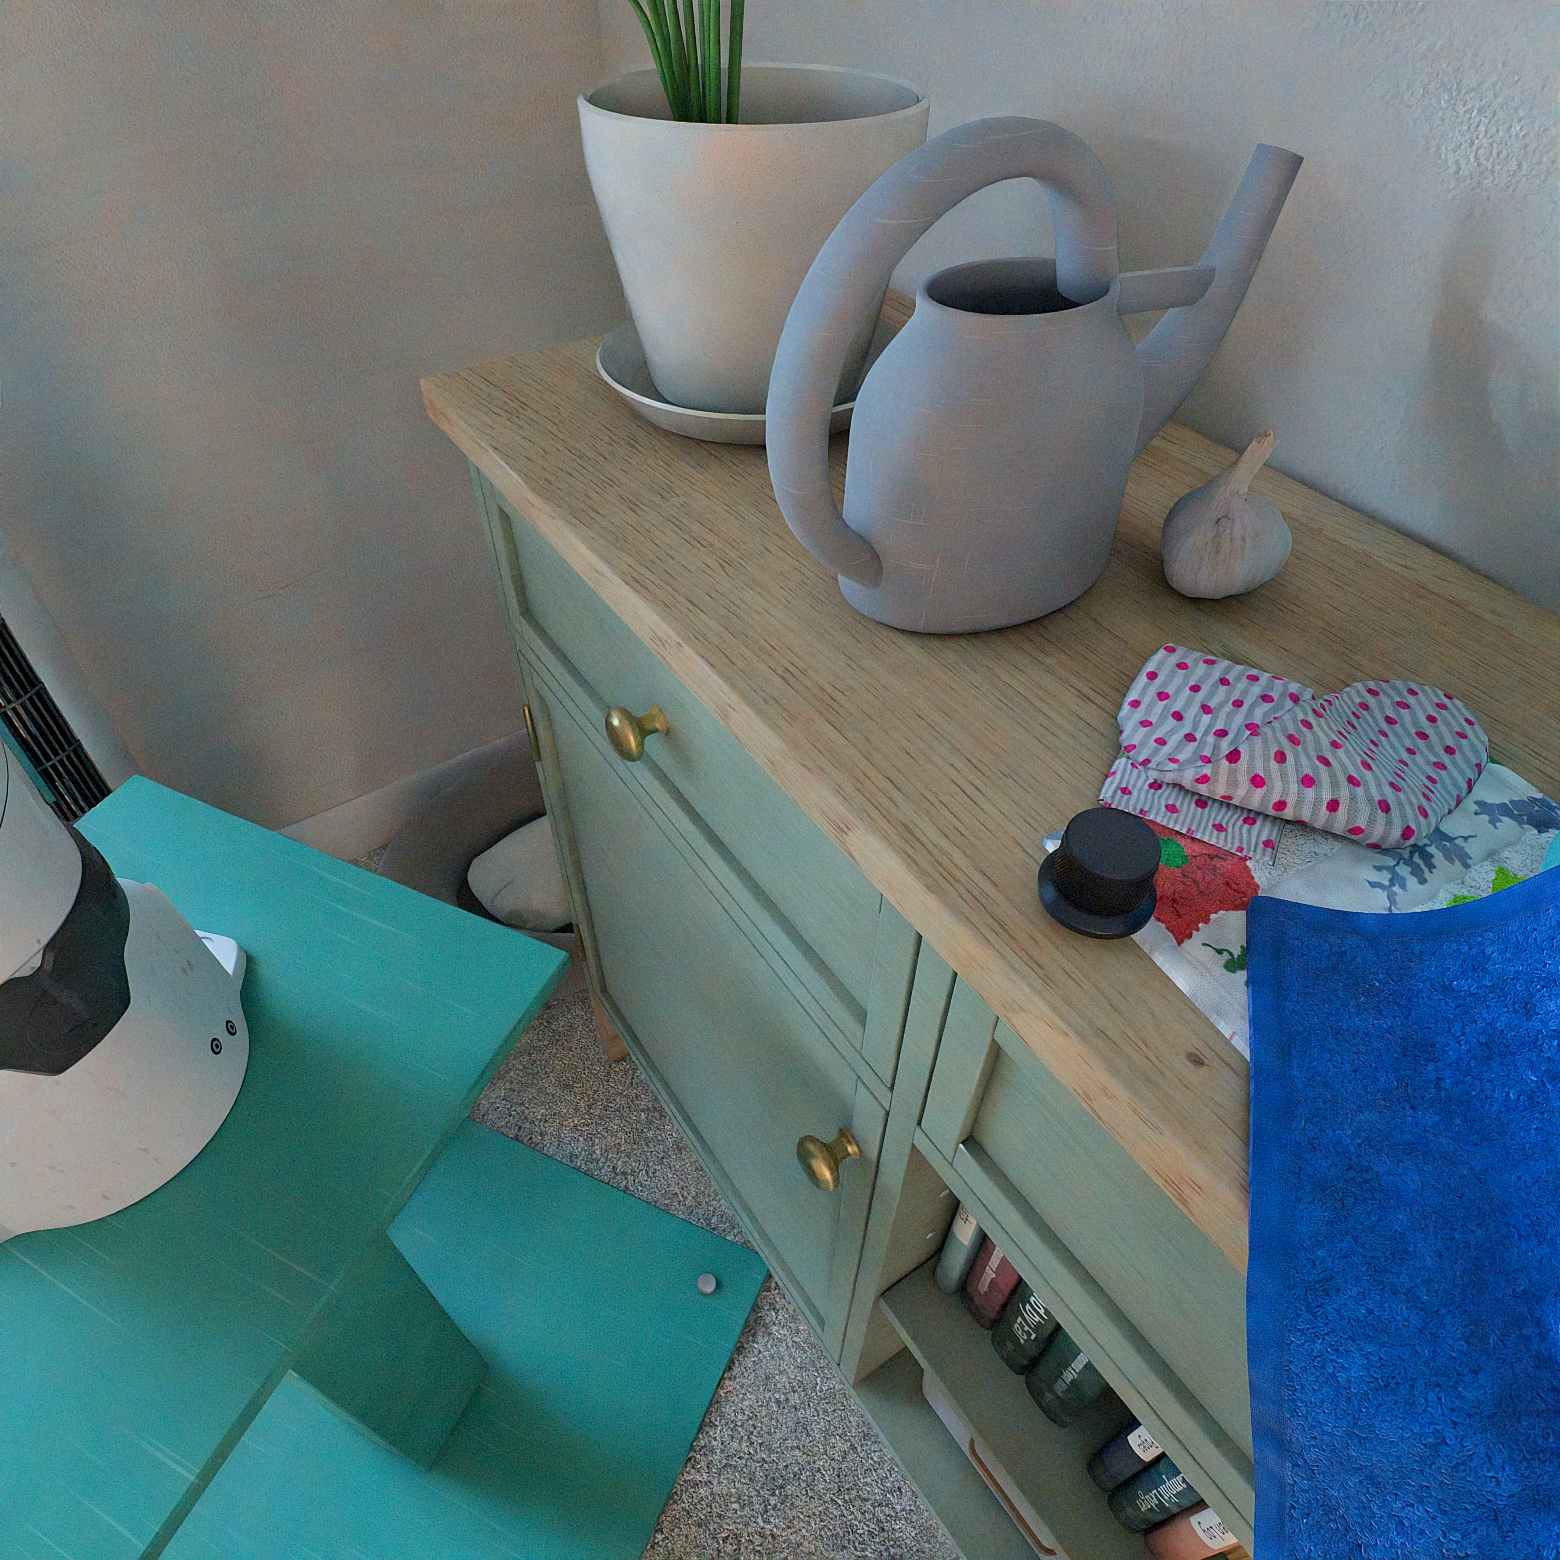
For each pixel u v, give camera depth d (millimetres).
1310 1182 246
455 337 1049
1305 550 471
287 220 893
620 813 698
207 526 1018
